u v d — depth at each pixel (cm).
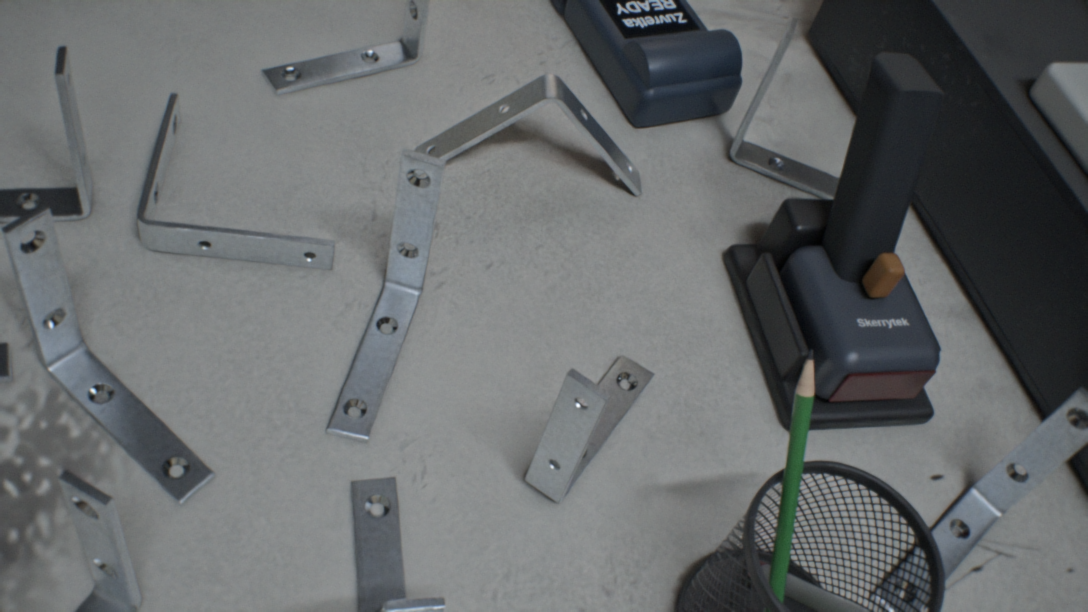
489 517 48.5
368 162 60.6
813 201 57.8
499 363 53.9
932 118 50.9
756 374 57.1
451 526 47.8
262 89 62.4
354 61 64.9
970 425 58.1
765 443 54.4
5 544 43.0
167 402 48.7
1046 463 50.5
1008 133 59.3
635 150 66.1
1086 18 67.1
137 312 51.2
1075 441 48.7
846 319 53.3
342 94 63.6
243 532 45.6
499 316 55.8
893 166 51.7
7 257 51.6
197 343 50.9
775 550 42.1
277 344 51.8
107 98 59.4
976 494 54.5
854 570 50.9
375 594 44.7
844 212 54.1
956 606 50.9
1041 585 52.6
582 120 58.6
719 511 51.3
